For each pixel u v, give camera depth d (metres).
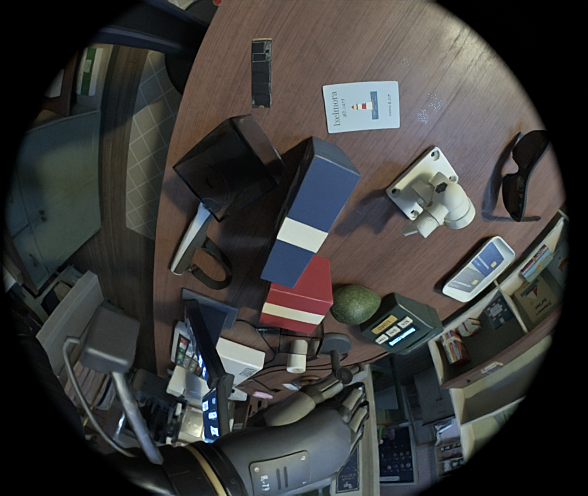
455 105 0.177
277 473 0.086
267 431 0.107
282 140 0.234
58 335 1.447
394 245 0.305
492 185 0.222
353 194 0.265
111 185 1.306
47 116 0.590
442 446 1.775
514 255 0.267
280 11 0.145
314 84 0.193
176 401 2.477
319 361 0.571
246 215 0.301
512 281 0.899
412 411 2.791
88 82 0.716
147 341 3.019
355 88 0.188
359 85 0.186
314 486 0.097
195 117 0.223
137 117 1.005
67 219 1.006
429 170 0.222
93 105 0.848
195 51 0.571
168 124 1.035
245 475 0.081
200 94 0.206
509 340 0.888
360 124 0.211
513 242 0.269
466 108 0.175
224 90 0.203
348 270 0.344
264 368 0.643
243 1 0.138
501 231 0.262
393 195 0.254
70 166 0.862
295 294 0.258
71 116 0.697
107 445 2.722
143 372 4.392
